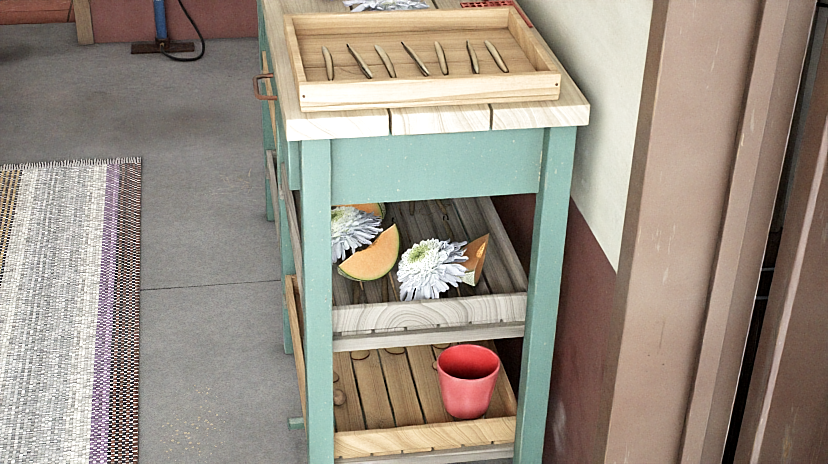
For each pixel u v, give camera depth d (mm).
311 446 1882
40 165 3140
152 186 3069
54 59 3768
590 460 1825
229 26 3946
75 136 3305
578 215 1803
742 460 1723
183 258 2774
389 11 1824
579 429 1872
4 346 2460
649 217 1512
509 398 2041
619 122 1594
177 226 2899
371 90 1597
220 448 2209
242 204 3001
